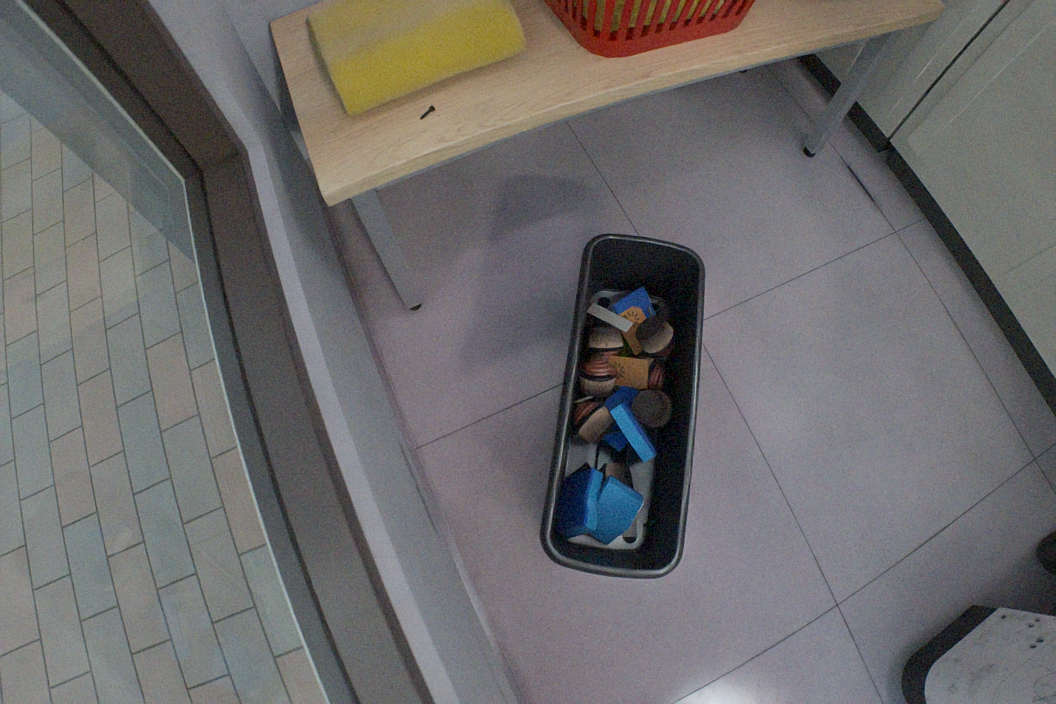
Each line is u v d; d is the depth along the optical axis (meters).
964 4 0.793
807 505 0.938
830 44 0.734
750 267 1.085
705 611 0.885
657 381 0.903
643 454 0.842
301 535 0.459
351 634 0.433
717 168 1.162
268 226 0.602
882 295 1.068
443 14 0.612
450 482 0.956
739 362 1.022
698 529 0.929
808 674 0.845
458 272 1.081
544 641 0.873
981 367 1.018
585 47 0.683
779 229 1.114
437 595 0.588
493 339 1.037
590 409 0.859
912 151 1.044
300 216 0.744
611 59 0.680
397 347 1.033
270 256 0.568
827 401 0.997
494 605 0.892
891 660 0.845
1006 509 0.924
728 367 1.019
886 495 0.940
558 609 0.890
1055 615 0.677
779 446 0.972
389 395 0.931
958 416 0.985
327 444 0.505
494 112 0.649
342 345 0.686
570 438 0.928
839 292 1.069
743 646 0.865
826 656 0.853
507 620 0.884
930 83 0.926
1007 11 0.745
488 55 0.636
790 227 1.116
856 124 1.212
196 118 0.517
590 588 0.900
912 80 0.956
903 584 0.887
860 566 0.901
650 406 0.856
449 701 0.452
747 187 1.147
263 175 0.625
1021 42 0.742
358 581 0.447
